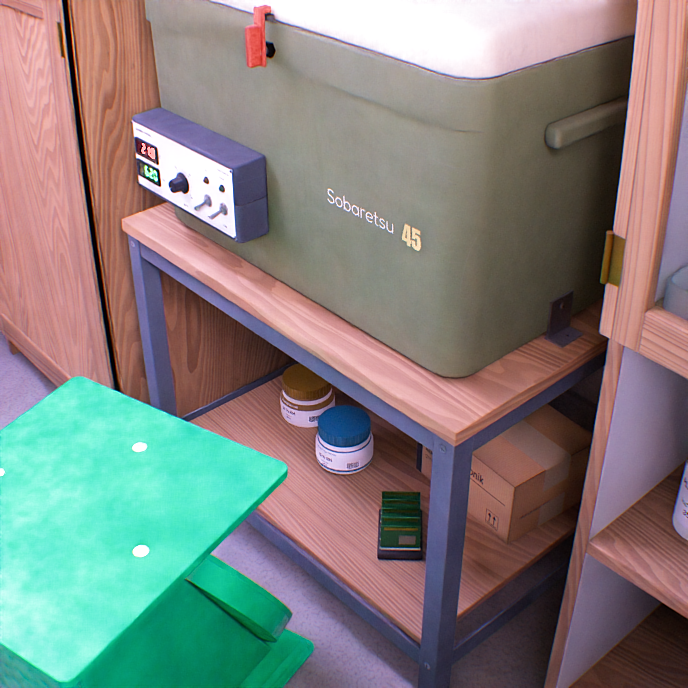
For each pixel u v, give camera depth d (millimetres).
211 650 1253
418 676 1266
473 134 907
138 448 1156
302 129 1076
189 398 1746
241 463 1134
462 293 1008
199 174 1183
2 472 1120
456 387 1071
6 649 912
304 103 1055
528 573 1544
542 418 1432
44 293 1715
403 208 1003
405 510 1362
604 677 1264
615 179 1097
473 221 961
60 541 1030
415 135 946
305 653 1415
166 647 1155
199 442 1165
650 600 1325
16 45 1437
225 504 1079
